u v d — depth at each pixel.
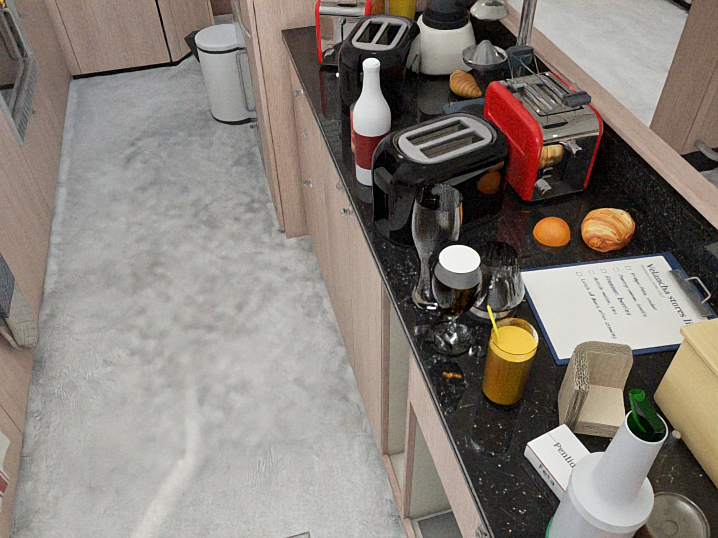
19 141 2.474
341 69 1.540
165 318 2.351
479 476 0.917
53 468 1.922
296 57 1.891
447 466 1.095
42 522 1.802
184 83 3.654
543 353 1.075
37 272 2.389
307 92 1.740
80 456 1.949
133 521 1.798
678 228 1.242
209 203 2.842
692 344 0.873
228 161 3.072
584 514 0.711
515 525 0.865
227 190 2.907
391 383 1.599
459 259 0.964
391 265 1.238
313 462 1.917
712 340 0.870
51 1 3.363
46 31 3.290
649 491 0.719
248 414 2.044
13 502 1.793
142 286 2.474
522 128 1.286
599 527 0.705
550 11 4.266
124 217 2.782
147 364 2.199
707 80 2.531
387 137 1.232
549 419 0.982
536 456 0.905
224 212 2.794
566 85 1.352
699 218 1.189
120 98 3.545
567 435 0.923
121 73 3.742
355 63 1.503
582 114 1.272
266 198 2.856
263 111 2.220
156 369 2.179
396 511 1.802
